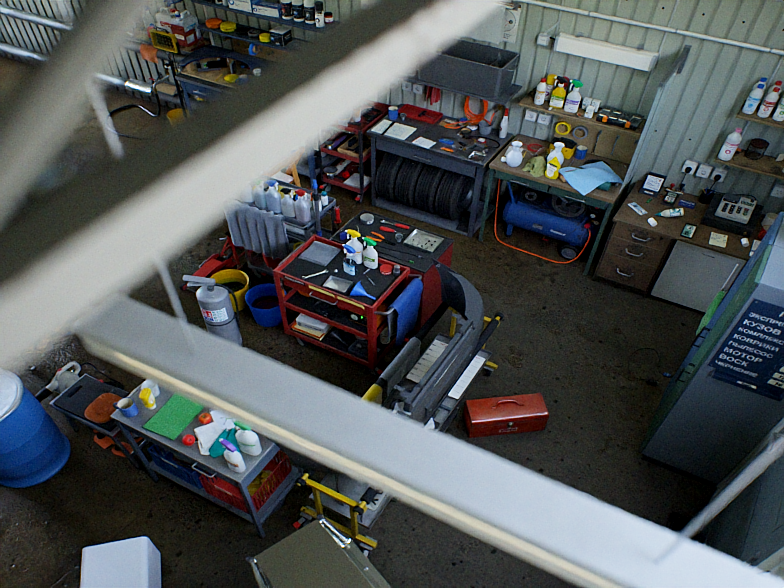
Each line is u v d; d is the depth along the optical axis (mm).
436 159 5283
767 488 3091
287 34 5566
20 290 330
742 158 4506
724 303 3633
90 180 386
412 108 5637
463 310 4165
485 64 4915
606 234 5683
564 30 4584
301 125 476
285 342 4896
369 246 4166
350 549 3150
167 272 5402
